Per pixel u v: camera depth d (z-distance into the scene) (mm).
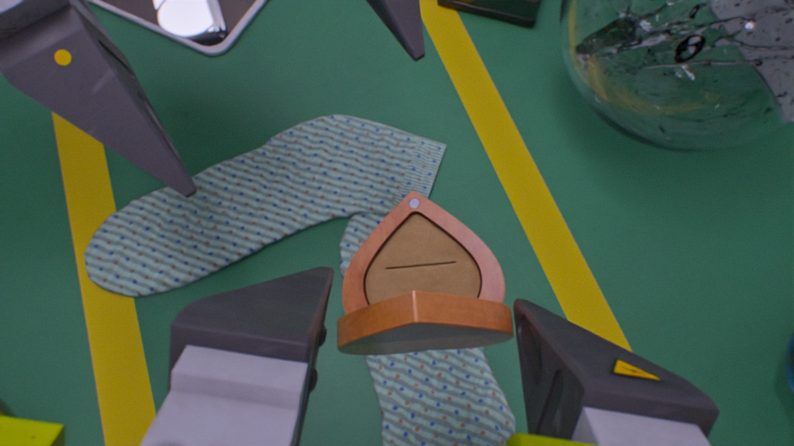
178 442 95
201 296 331
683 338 333
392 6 183
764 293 346
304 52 405
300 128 374
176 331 109
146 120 174
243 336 110
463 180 369
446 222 185
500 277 181
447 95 395
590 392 114
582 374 119
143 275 329
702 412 115
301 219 347
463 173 371
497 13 418
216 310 118
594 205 365
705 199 370
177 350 111
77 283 331
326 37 411
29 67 167
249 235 340
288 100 388
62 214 348
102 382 310
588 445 96
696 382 323
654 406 114
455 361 317
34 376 310
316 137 371
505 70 406
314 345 122
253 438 98
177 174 177
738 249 357
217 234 340
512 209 362
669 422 115
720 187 374
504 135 384
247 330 111
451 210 360
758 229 363
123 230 340
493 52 412
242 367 107
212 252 336
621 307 339
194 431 97
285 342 110
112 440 298
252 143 373
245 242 338
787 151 388
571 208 364
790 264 354
